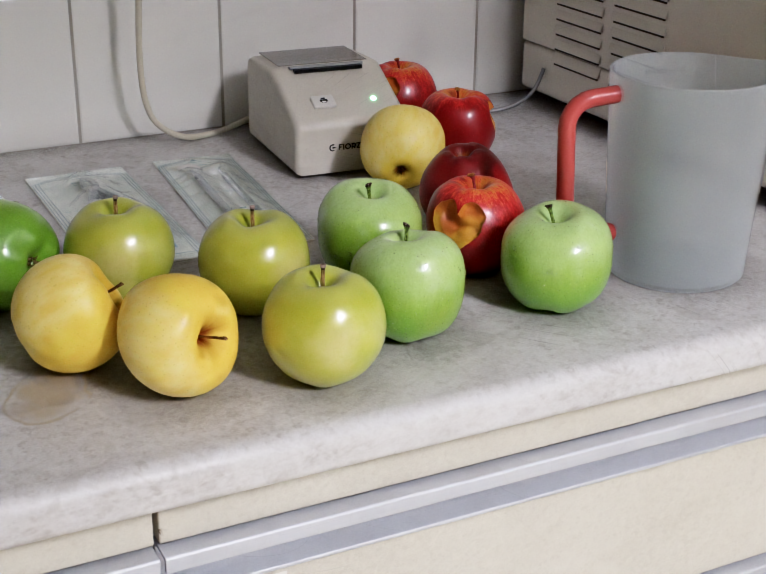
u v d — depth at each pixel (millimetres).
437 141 1162
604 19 1324
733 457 977
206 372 790
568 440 904
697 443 957
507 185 993
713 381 940
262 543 798
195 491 753
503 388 836
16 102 1266
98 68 1290
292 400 814
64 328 801
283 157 1235
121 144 1311
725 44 1169
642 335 907
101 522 733
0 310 916
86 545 756
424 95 1319
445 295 866
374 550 853
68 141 1302
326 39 1388
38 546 742
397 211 956
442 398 820
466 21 1455
